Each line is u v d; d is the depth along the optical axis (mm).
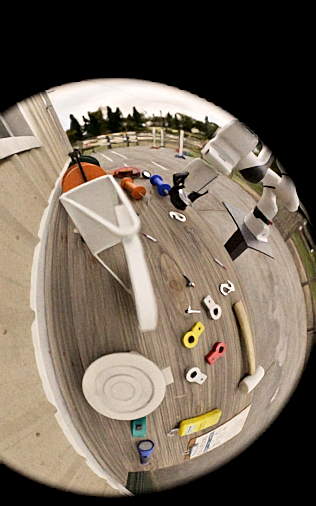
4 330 141
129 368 178
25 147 133
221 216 1297
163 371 167
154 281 319
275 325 557
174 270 317
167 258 332
